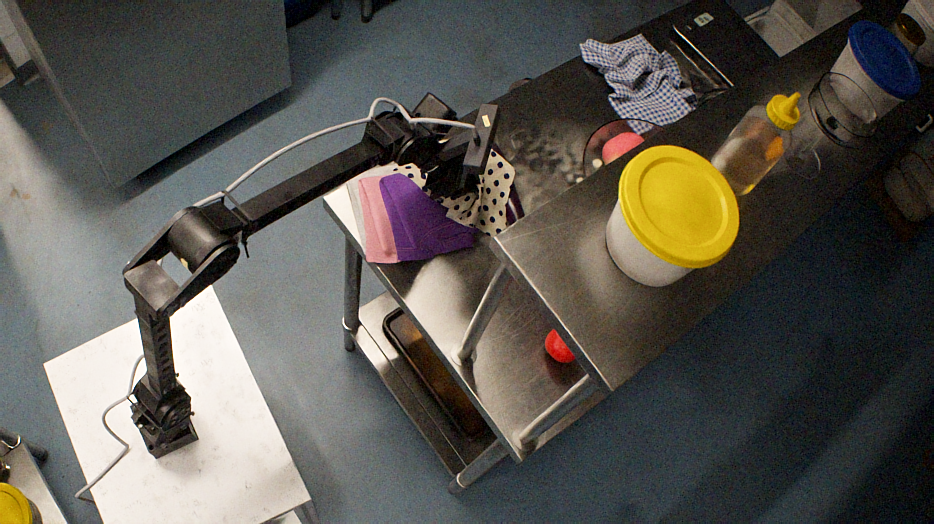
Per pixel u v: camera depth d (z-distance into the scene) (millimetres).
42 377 2260
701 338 2285
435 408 2008
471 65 2528
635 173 780
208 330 1471
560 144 1438
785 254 2361
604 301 870
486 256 1378
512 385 1321
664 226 769
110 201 2401
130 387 1282
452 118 1191
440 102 1170
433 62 2530
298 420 2227
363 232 1383
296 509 1434
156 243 944
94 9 1565
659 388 2246
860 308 2316
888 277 2349
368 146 1120
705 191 781
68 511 2163
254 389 1443
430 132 1188
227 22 1898
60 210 2397
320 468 2193
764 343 2282
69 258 2354
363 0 2448
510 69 2526
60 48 1608
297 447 2208
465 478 1870
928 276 2354
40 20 1487
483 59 2535
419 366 2024
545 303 871
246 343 2282
